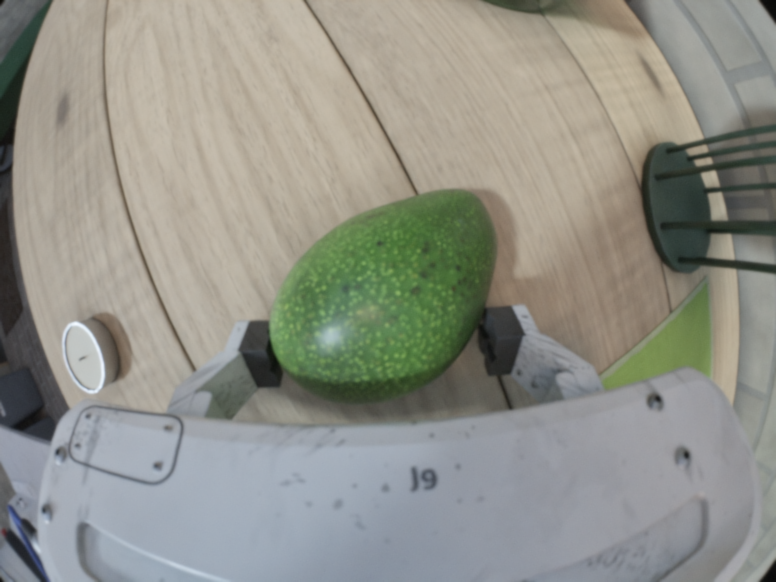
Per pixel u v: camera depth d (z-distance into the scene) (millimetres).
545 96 133
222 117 126
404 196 135
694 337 155
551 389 82
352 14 123
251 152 129
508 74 131
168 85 121
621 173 139
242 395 100
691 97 141
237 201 131
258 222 132
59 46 99
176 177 127
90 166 121
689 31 91
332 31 124
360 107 129
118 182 125
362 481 55
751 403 152
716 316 156
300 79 126
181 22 115
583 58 131
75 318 130
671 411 55
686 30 94
